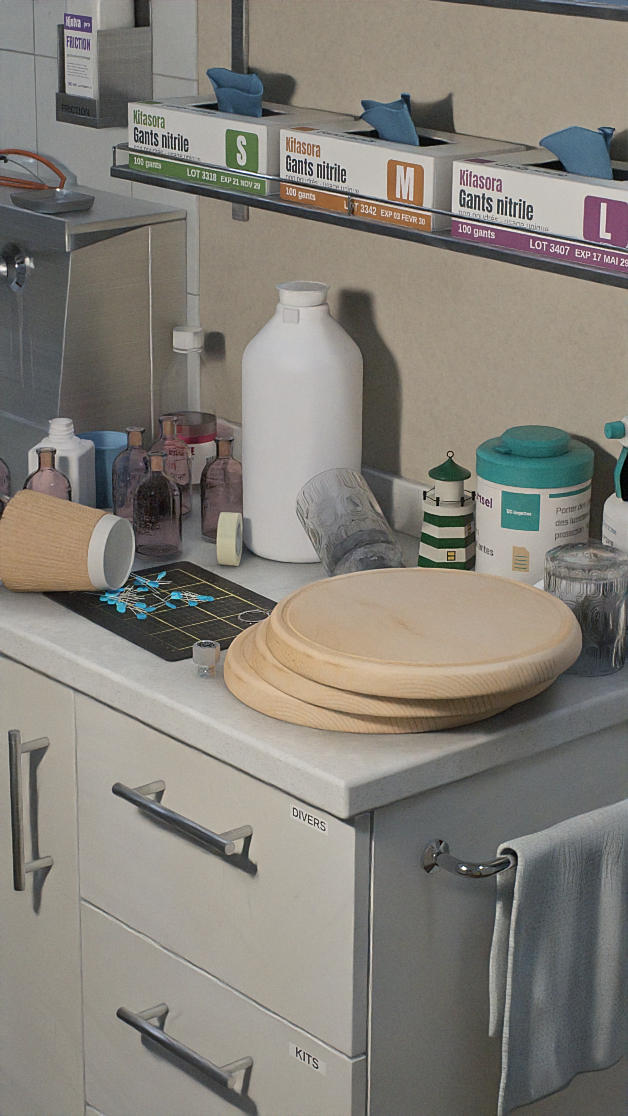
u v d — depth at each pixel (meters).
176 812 2.166
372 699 2.057
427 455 2.604
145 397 2.860
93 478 2.652
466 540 2.428
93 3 2.769
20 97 3.051
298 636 2.095
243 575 2.500
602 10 2.088
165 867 2.260
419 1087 2.160
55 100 2.993
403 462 2.637
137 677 2.220
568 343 2.409
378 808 2.028
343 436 2.503
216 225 2.807
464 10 2.428
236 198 2.527
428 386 2.581
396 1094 2.142
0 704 2.432
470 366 2.525
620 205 2.132
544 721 2.137
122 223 2.776
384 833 2.049
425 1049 2.153
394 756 2.048
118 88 2.803
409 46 2.500
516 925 2.093
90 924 2.383
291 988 2.142
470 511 2.420
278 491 2.509
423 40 2.482
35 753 2.399
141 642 2.300
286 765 2.048
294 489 2.504
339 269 2.655
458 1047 2.182
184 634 2.321
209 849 2.198
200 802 2.194
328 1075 2.126
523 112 2.394
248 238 2.766
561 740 2.158
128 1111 2.399
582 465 2.323
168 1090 2.334
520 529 2.328
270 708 2.125
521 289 2.445
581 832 2.124
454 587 2.222
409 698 2.029
